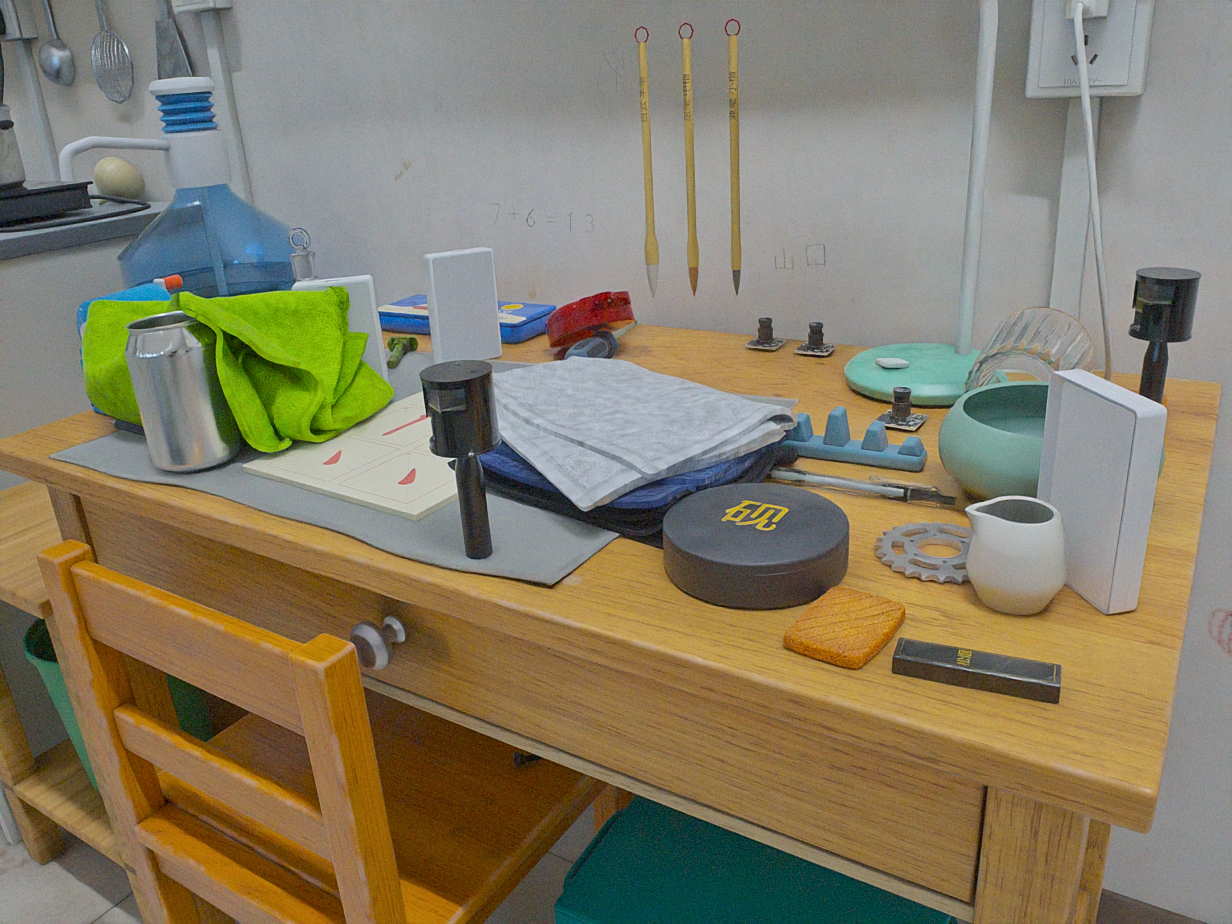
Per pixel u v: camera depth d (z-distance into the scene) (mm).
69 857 1302
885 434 676
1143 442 448
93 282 1310
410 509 638
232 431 741
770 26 914
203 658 686
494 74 1101
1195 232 784
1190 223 783
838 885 726
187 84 1134
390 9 1149
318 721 613
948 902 483
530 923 1160
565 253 1132
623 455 602
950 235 890
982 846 455
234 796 735
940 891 484
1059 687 418
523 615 528
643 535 584
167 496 702
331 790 634
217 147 1176
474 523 567
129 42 1431
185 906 902
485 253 947
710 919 704
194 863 797
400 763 900
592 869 756
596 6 1004
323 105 1260
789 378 869
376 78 1197
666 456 600
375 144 1234
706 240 1027
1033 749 396
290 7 1234
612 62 1016
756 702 460
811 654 465
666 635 493
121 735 814
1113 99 783
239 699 677
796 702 447
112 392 783
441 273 927
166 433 711
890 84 874
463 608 554
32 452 809
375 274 1313
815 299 983
